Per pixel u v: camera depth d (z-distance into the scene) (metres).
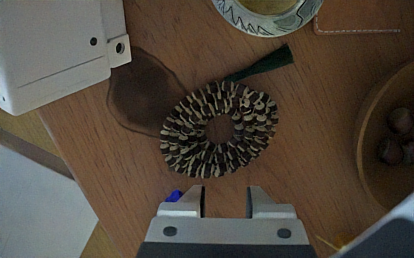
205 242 0.168
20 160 0.552
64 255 0.598
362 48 0.414
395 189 0.433
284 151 0.437
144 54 0.396
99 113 0.408
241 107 0.398
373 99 0.368
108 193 0.432
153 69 0.401
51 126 0.407
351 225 0.472
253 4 0.361
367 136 0.422
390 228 0.068
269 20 0.299
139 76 0.401
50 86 0.310
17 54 0.282
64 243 0.593
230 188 0.443
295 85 0.418
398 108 0.420
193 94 0.403
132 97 0.406
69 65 0.318
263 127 0.399
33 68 0.295
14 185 0.561
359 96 0.428
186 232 0.175
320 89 0.422
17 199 0.567
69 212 0.580
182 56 0.400
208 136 0.425
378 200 0.396
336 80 0.421
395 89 0.413
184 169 0.423
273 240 0.168
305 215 0.461
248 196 0.229
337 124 0.434
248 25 0.299
